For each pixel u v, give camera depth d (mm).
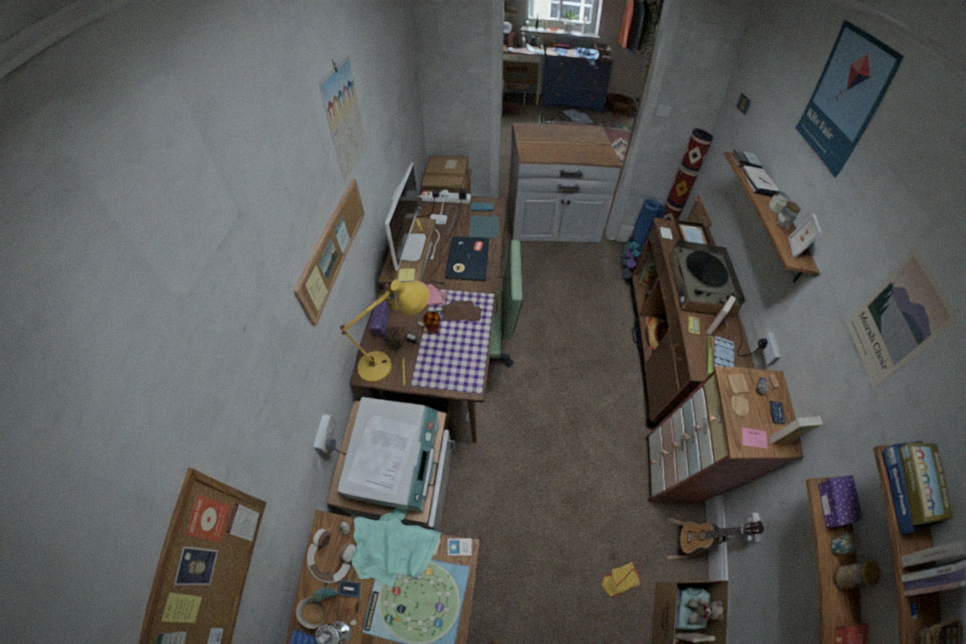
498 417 2405
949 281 654
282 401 1223
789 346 1498
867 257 1024
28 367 387
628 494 2084
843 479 955
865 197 1014
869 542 815
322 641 1002
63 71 355
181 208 705
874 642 622
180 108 635
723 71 1937
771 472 1487
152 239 638
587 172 2704
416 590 1256
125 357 594
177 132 645
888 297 917
